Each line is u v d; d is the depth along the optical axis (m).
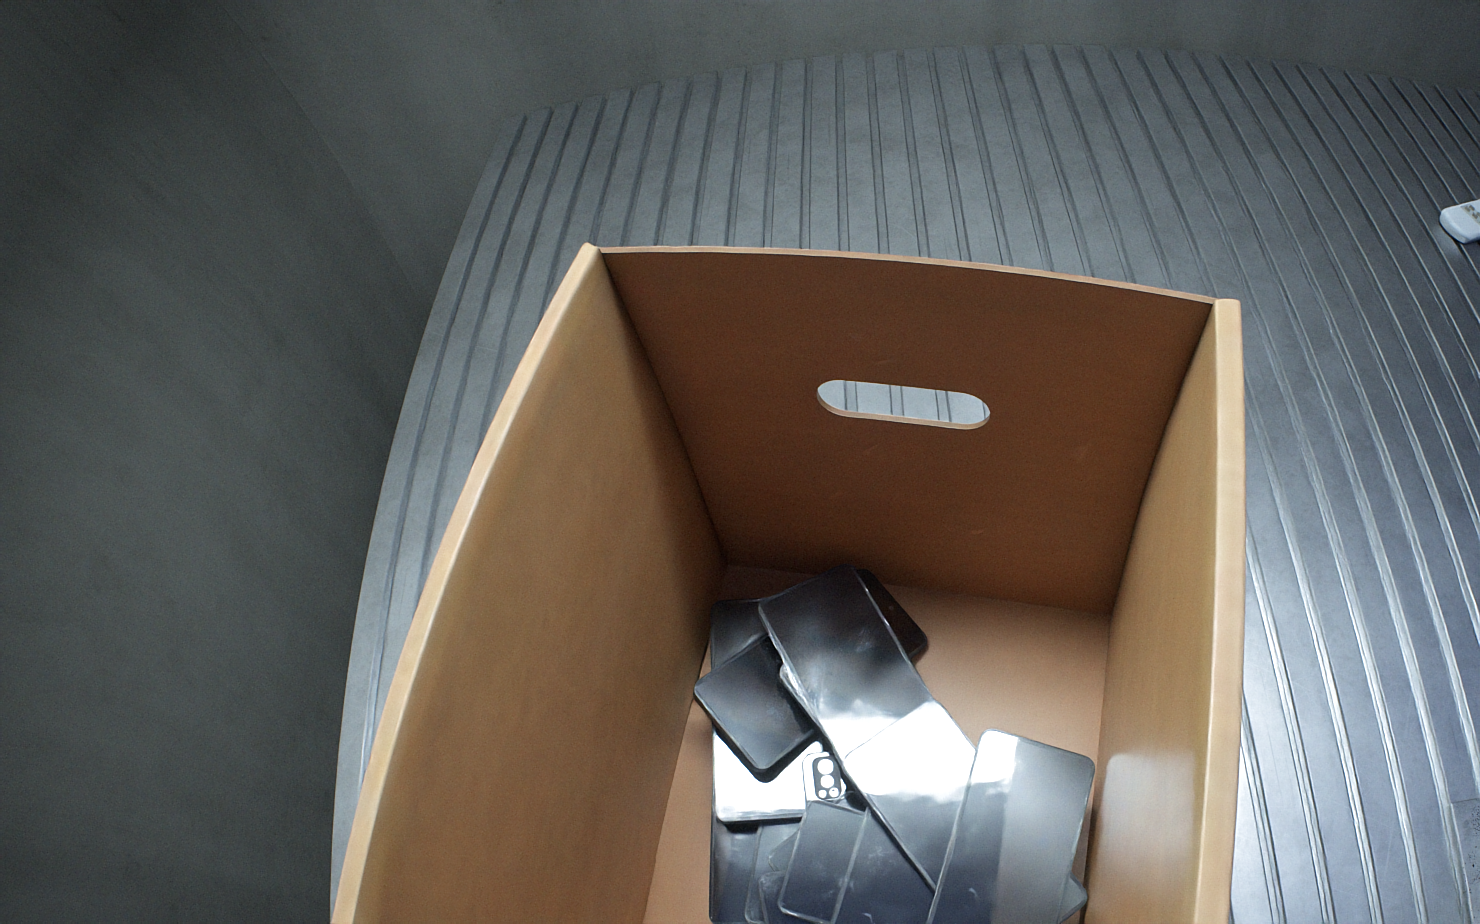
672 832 0.640
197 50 0.753
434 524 0.748
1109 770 0.548
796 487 0.597
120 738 0.623
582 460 0.433
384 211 1.071
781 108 0.936
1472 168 0.953
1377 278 0.847
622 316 0.442
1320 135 0.945
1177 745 0.357
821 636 0.633
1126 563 0.606
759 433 0.544
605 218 0.869
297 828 0.899
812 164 0.892
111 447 0.631
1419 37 1.001
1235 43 1.035
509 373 0.793
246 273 0.804
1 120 0.591
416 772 0.328
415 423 0.776
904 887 0.568
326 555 1.015
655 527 0.541
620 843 0.558
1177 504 0.423
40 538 0.567
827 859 0.577
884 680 0.629
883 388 0.778
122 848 0.612
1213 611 0.334
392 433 1.201
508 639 0.390
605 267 0.412
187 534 0.725
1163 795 0.367
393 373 1.194
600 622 0.484
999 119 0.924
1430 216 0.895
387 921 0.310
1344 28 0.997
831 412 0.516
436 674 0.337
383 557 0.724
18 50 0.613
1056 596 0.686
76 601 0.591
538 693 0.423
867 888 0.565
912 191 0.875
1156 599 0.446
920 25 0.991
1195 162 0.905
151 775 0.655
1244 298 0.826
